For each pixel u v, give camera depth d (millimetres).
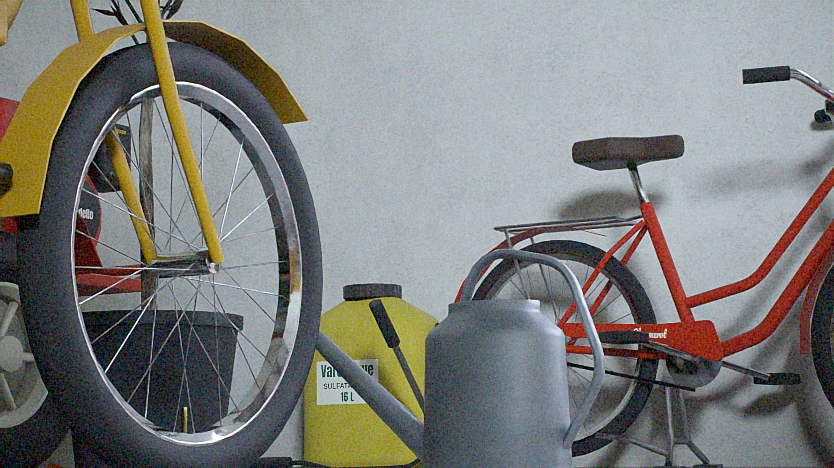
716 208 3641
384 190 4098
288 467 3709
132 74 1983
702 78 3691
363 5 4189
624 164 3478
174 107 1996
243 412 2153
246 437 2128
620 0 3816
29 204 1823
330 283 4152
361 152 4145
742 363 3574
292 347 2244
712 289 3340
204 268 2059
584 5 3863
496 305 2480
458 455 2444
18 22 4097
